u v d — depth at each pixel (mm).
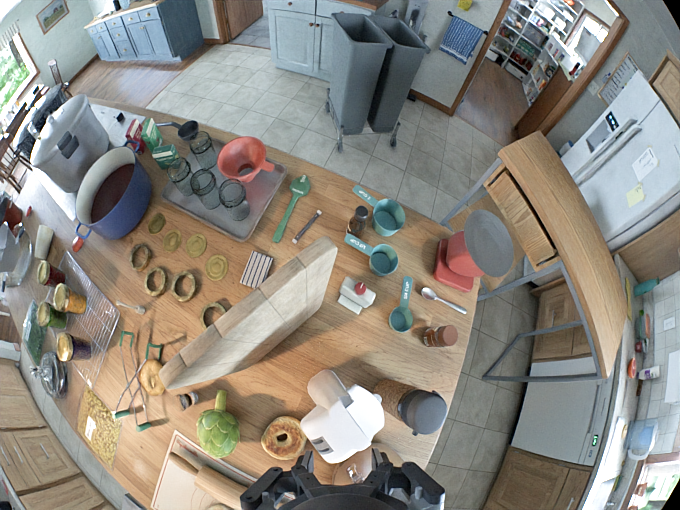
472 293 619
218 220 635
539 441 891
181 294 562
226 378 508
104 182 604
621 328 535
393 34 1427
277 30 1785
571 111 1315
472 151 2072
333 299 590
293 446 444
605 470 343
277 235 624
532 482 752
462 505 1052
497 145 2170
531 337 1495
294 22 1664
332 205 674
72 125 459
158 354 500
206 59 2339
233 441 398
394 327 574
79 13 1603
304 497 119
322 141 1923
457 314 597
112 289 543
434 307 600
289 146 1883
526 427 1064
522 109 2599
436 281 624
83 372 447
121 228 556
